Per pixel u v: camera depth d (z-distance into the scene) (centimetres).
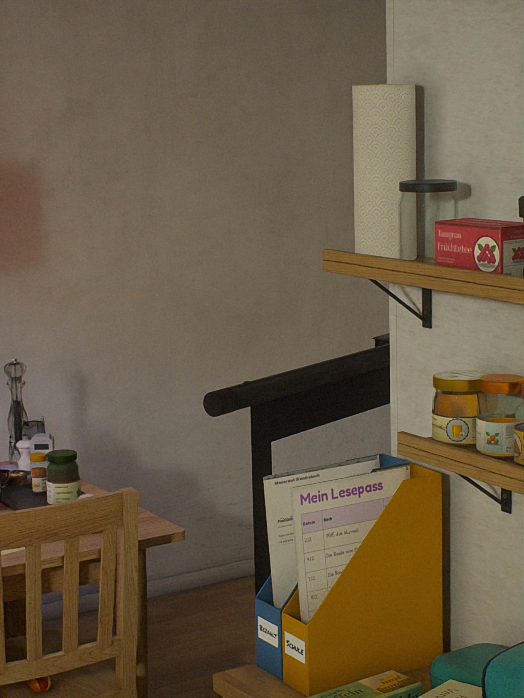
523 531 221.8
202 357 537.8
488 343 223.7
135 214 516.3
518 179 214.1
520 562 223.2
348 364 307.5
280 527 234.2
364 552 226.0
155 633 504.2
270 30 534.4
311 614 228.3
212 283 535.9
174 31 514.7
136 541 335.4
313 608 228.4
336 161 556.5
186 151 523.3
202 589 546.3
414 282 214.0
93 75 501.3
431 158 230.1
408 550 230.2
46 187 497.9
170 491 538.3
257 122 536.6
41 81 492.0
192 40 518.7
